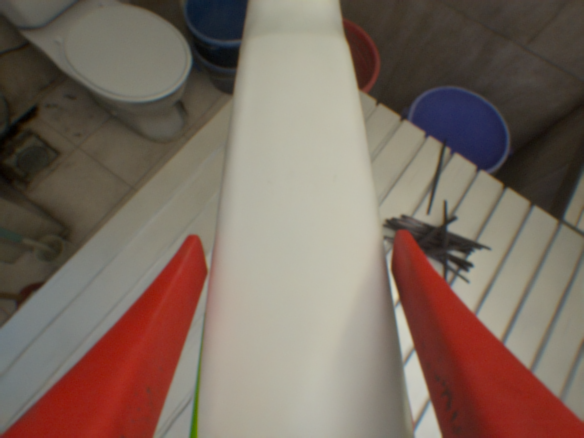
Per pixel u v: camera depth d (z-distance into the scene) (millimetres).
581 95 957
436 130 1319
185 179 620
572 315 589
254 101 115
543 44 913
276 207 95
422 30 1089
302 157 102
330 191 98
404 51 1190
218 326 87
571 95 973
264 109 112
